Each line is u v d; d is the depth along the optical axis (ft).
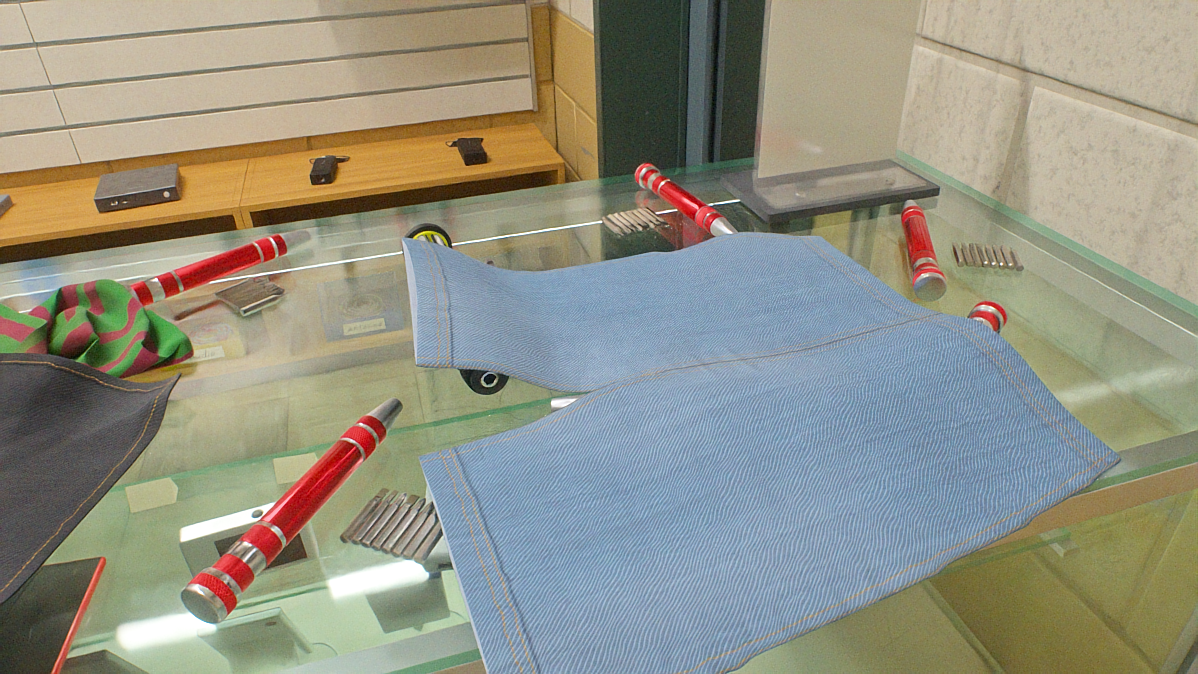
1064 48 2.101
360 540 1.261
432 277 1.683
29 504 1.367
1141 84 1.912
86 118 6.607
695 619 1.137
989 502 1.290
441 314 1.569
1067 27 2.080
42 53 6.290
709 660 1.105
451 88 7.335
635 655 1.105
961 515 1.270
